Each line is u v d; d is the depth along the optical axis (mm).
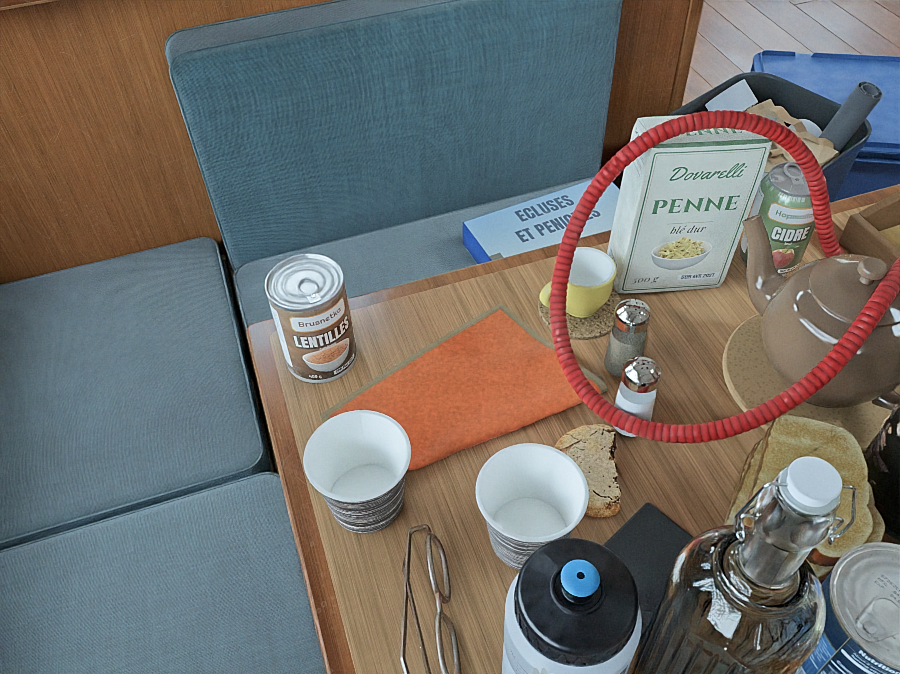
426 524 652
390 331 840
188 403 1133
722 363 796
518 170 1408
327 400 782
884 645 500
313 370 781
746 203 780
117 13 1090
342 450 700
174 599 939
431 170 1342
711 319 836
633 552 657
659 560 651
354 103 1207
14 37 1069
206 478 1061
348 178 1300
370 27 1138
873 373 672
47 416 1123
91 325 1237
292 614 930
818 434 647
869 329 641
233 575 958
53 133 1179
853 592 523
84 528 1017
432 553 631
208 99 1134
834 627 518
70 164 1221
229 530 1000
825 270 695
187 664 886
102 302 1272
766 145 732
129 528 1012
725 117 705
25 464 1073
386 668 610
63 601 945
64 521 1026
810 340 681
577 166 1456
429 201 1394
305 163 1255
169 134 1239
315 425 763
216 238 1407
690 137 733
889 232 903
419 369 802
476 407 766
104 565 976
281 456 741
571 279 847
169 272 1317
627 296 862
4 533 1014
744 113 709
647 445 735
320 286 738
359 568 665
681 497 699
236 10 1139
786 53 1970
